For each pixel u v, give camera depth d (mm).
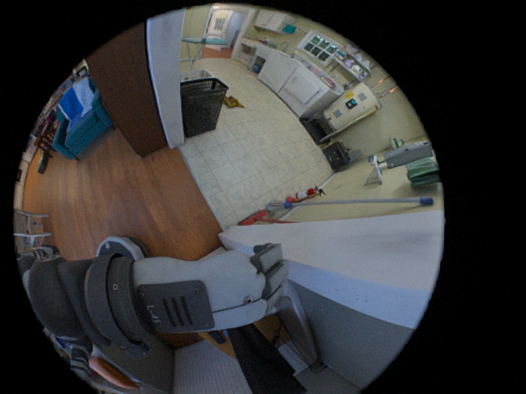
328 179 1543
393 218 73
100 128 625
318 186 1476
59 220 559
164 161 1013
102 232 814
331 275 117
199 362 658
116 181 878
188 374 502
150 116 580
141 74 218
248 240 467
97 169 799
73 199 676
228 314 57
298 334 437
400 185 202
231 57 1369
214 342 472
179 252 1009
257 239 421
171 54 165
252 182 1209
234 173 1170
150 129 702
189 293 54
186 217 1042
